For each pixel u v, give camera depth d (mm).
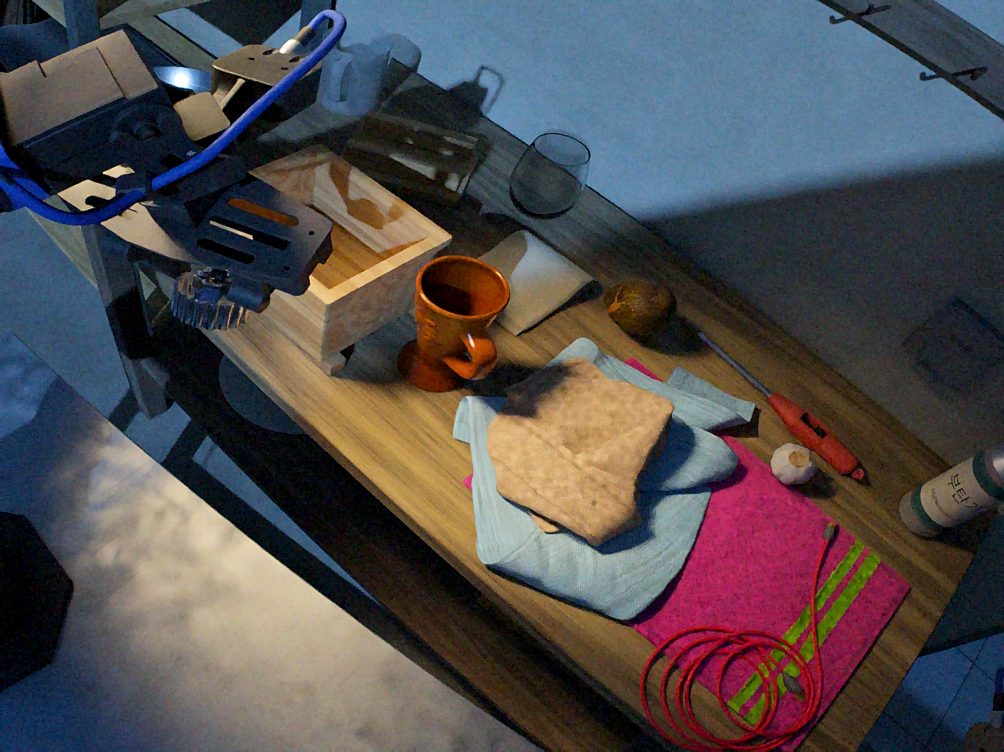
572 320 886
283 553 1431
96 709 558
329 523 1240
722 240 971
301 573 1415
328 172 791
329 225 372
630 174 1008
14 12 1546
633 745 1342
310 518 1238
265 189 376
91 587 619
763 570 735
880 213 790
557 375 782
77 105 245
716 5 765
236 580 656
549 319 879
